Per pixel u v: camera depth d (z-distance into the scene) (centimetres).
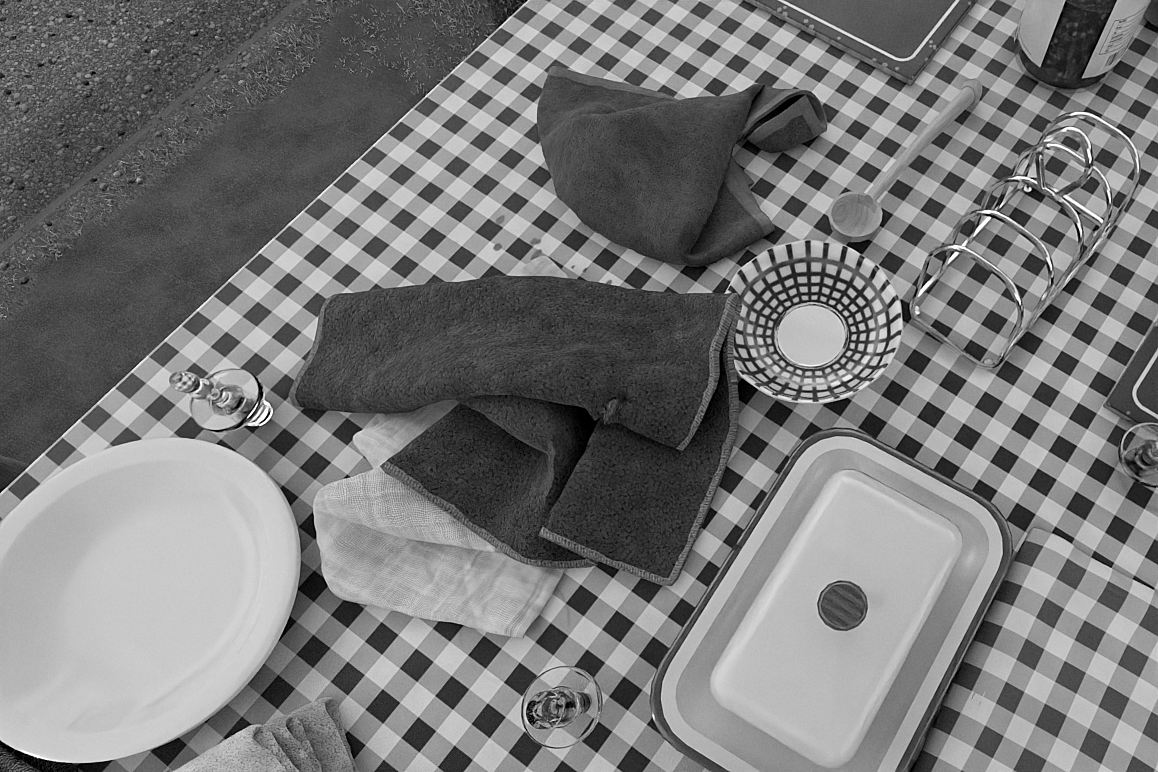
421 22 134.0
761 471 31.2
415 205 34.9
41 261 117.9
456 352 28.6
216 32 132.6
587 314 30.6
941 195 35.6
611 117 31.8
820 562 23.8
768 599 23.6
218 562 29.0
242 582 28.8
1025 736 27.7
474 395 28.5
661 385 29.2
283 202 121.9
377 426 29.9
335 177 123.6
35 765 26.8
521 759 27.6
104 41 130.9
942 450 31.6
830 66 37.9
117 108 127.2
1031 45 35.8
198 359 32.4
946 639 27.8
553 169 33.8
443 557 29.5
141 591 28.6
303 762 26.0
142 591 28.6
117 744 25.8
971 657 28.5
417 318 30.7
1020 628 28.4
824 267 32.6
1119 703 28.2
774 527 29.3
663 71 37.6
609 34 38.3
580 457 29.6
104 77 129.1
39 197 121.5
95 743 25.8
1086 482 31.3
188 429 31.4
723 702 22.8
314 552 29.9
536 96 37.0
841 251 31.9
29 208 120.8
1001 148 36.5
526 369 27.5
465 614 28.4
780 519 29.5
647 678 28.6
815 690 22.6
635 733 28.0
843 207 34.6
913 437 31.8
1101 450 31.7
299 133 126.2
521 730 28.0
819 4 38.5
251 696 28.2
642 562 29.4
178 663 27.8
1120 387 32.1
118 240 119.3
